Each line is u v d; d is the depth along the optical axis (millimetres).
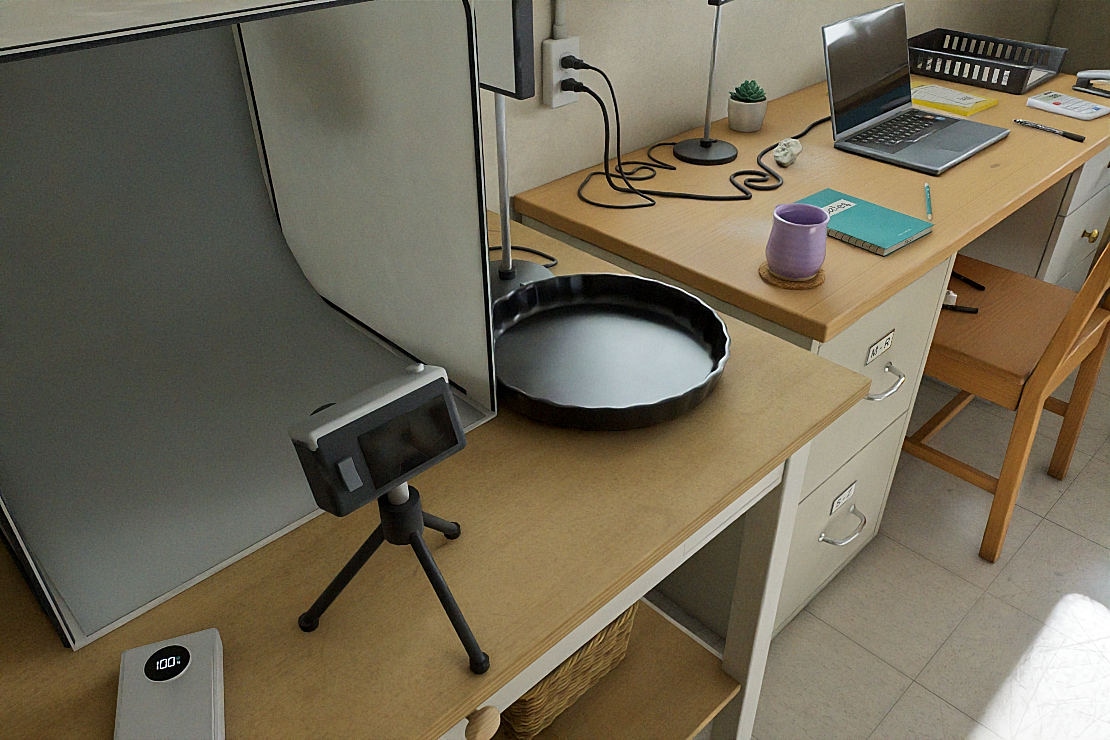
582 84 1499
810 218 1283
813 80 2158
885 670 1593
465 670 658
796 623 1684
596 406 924
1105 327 1818
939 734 1485
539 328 1060
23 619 702
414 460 618
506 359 1002
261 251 1100
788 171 1662
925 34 2328
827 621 1688
